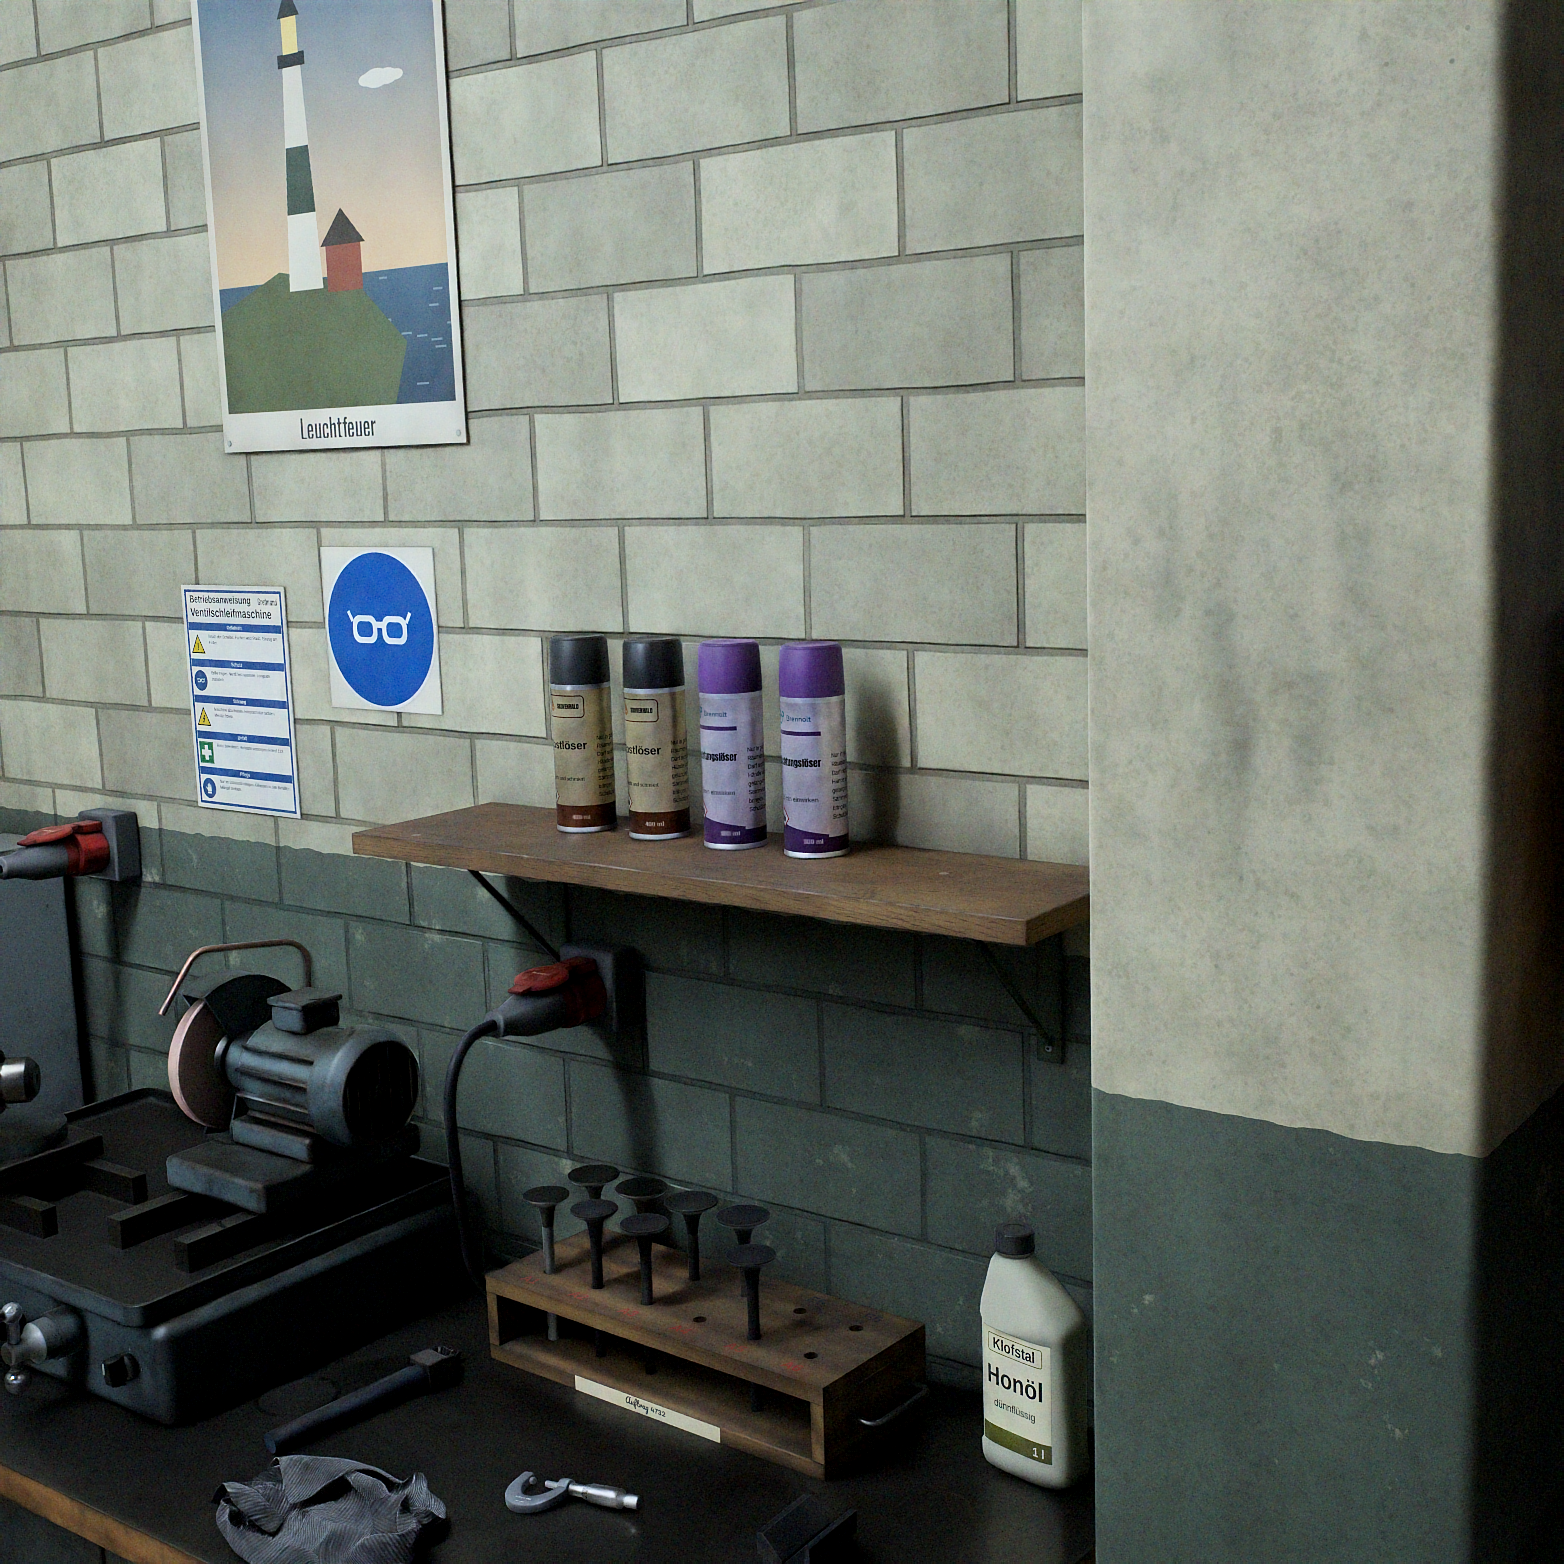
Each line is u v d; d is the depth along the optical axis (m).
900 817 2.009
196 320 2.553
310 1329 2.167
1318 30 1.293
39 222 2.721
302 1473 1.890
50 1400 2.106
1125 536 1.429
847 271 1.951
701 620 2.126
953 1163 2.033
